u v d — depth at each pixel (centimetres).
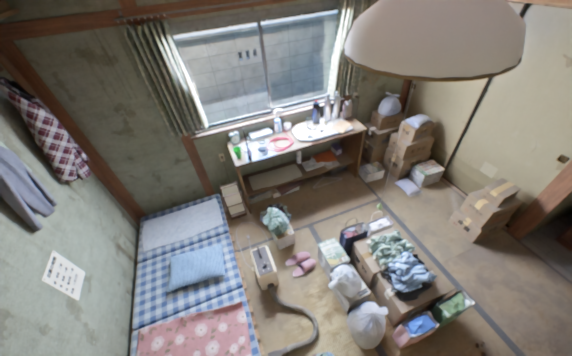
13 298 118.5
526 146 213.8
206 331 190.3
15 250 127.2
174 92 209.7
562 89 181.3
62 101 189.9
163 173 261.0
